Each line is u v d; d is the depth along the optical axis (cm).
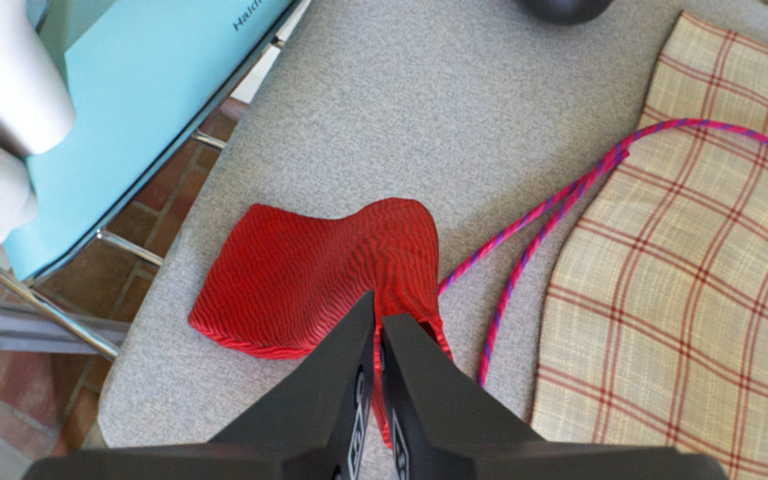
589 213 24.9
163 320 23.1
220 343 22.8
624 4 27.7
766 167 26.1
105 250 110.8
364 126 25.4
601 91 26.5
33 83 17.3
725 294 24.6
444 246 24.4
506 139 25.6
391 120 25.5
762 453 23.0
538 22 27.1
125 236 111.6
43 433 102.3
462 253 24.4
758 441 23.2
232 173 24.6
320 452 6.8
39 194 21.0
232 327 21.1
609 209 25.0
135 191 25.4
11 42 15.7
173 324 23.1
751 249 25.1
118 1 19.9
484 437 7.2
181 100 24.4
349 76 25.9
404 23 26.6
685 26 27.2
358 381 9.4
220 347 23.0
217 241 23.9
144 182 25.5
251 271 22.0
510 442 7.1
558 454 5.1
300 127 25.2
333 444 7.6
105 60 20.2
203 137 26.9
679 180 25.6
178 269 23.6
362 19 26.6
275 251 22.4
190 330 23.0
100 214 24.7
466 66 26.3
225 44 24.7
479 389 8.4
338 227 21.5
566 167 25.5
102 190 23.6
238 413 22.5
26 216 20.4
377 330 11.0
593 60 26.8
